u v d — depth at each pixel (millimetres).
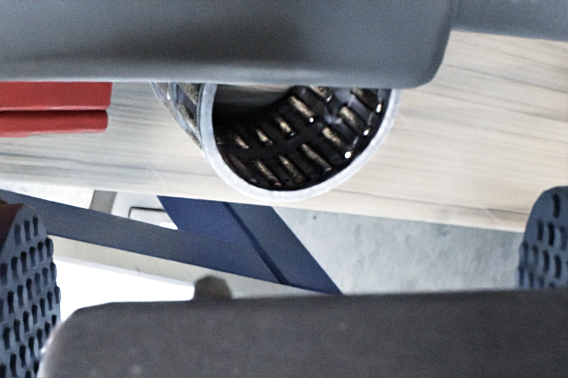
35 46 76
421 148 228
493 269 789
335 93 194
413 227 901
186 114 175
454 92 220
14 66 77
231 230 395
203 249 353
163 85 187
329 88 196
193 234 361
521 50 218
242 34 80
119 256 315
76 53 77
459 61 215
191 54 80
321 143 191
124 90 198
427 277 877
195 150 211
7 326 108
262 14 79
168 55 80
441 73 216
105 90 104
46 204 333
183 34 79
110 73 80
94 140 203
